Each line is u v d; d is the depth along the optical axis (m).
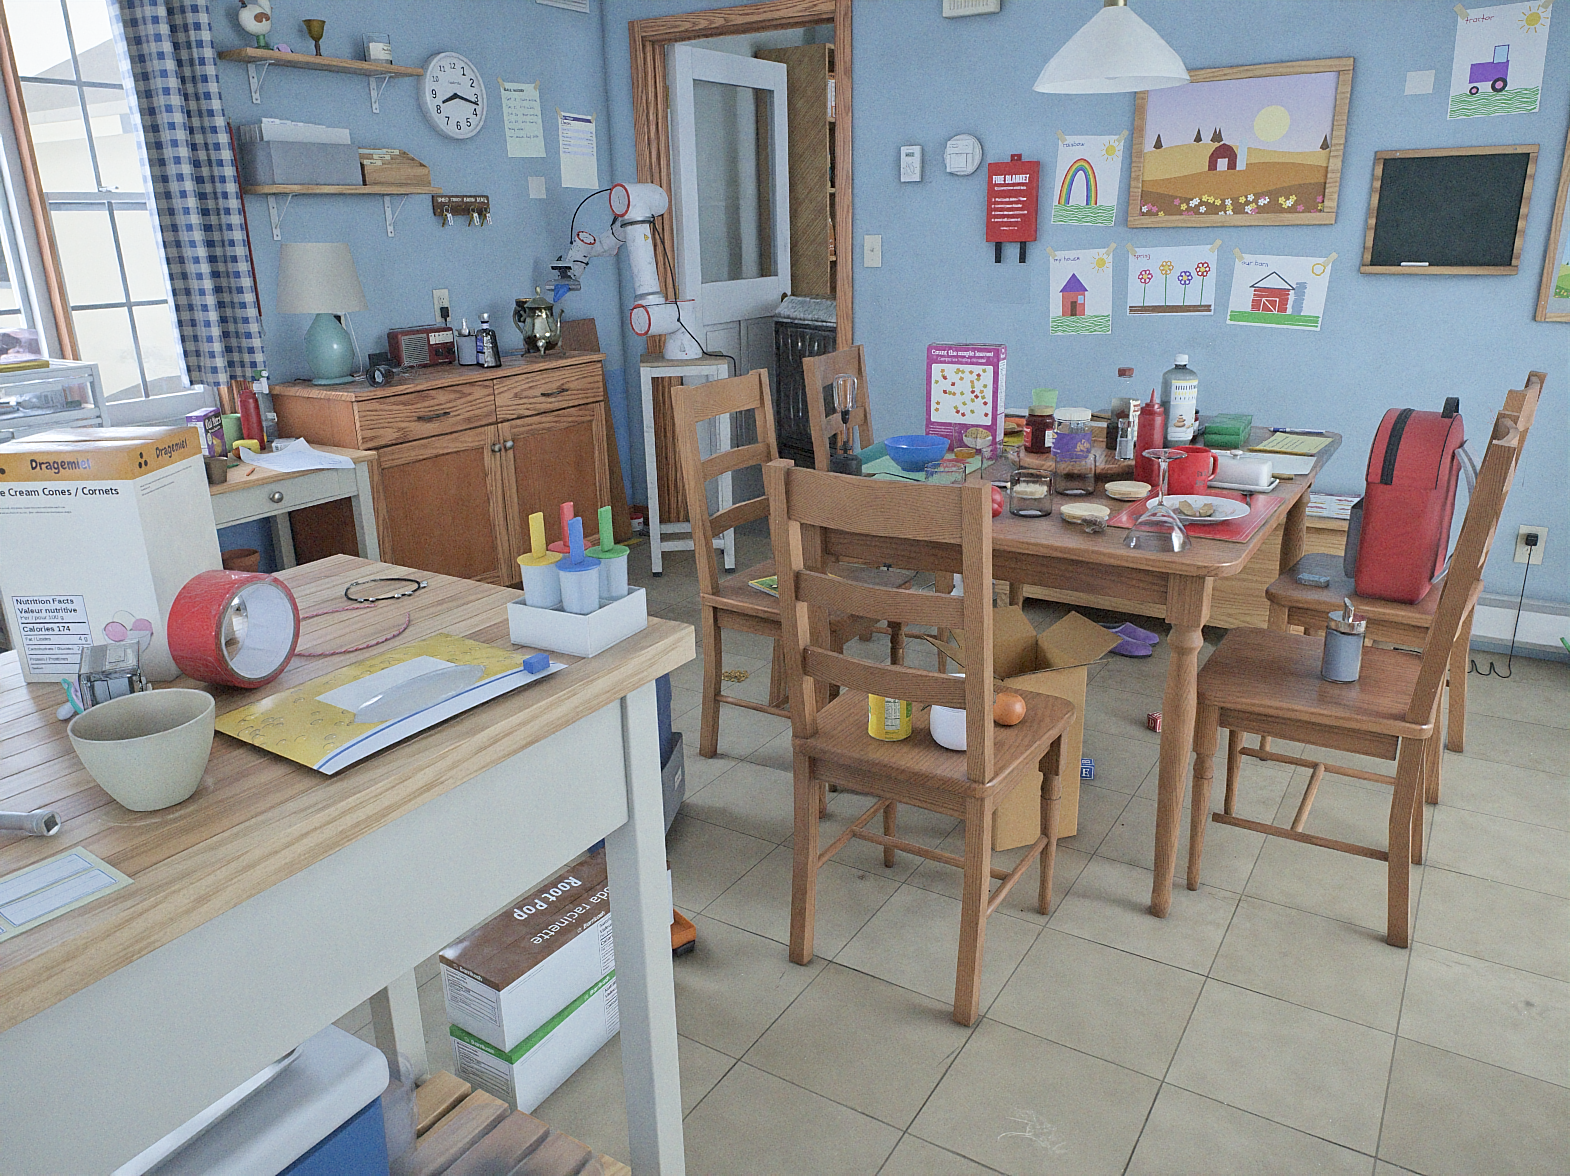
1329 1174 1.633
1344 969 2.071
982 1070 1.846
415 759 0.947
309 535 3.693
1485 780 2.737
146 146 3.161
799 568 1.885
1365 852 2.120
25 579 1.094
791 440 5.475
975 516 1.647
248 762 0.949
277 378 3.625
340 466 3.204
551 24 4.385
